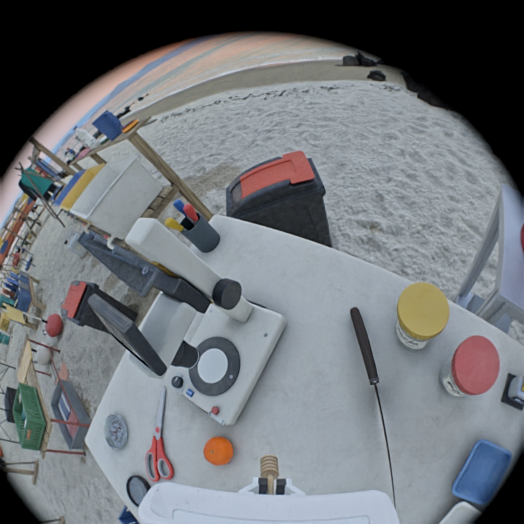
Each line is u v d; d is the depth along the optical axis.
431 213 1.133
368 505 0.158
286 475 0.375
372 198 1.314
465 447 0.270
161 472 0.455
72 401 1.693
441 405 0.313
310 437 0.384
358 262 0.445
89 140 1.256
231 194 1.108
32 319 3.031
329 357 0.415
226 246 0.585
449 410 0.304
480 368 0.227
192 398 0.451
